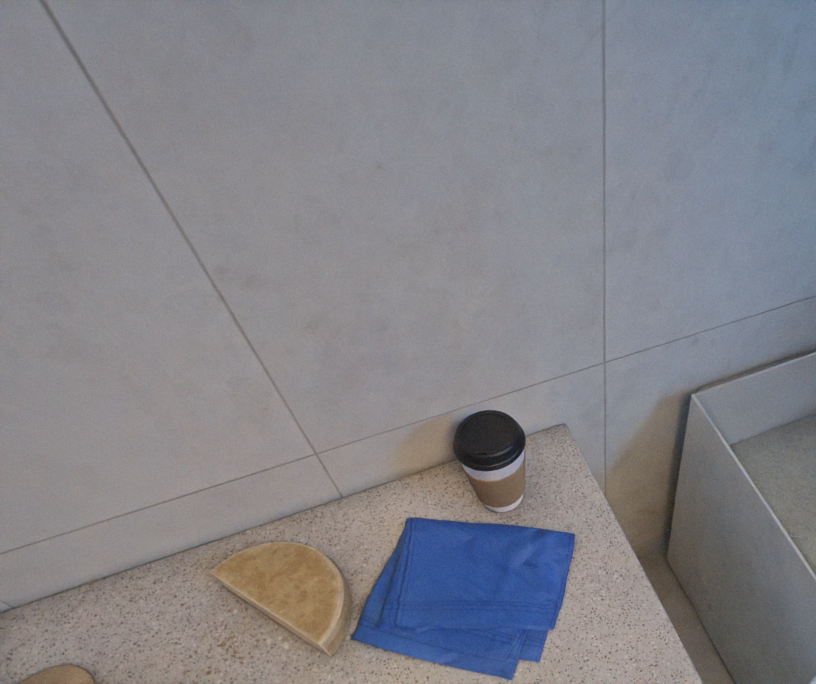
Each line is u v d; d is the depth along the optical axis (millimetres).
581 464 737
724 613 947
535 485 720
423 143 464
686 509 942
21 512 553
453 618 626
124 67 365
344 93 420
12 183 383
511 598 640
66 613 623
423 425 679
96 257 431
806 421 936
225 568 622
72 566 622
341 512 692
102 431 528
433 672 607
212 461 598
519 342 648
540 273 595
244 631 620
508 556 663
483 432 623
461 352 626
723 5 481
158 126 392
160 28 359
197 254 456
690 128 547
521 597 640
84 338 467
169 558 657
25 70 349
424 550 660
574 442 753
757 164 606
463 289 572
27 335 449
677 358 774
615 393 775
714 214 630
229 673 599
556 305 632
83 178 395
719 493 810
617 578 665
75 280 436
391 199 485
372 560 664
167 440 561
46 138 374
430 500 705
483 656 612
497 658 611
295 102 412
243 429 586
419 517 693
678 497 956
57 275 429
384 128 446
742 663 951
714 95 533
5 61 343
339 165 452
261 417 584
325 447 644
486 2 415
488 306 598
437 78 436
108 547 623
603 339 696
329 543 673
